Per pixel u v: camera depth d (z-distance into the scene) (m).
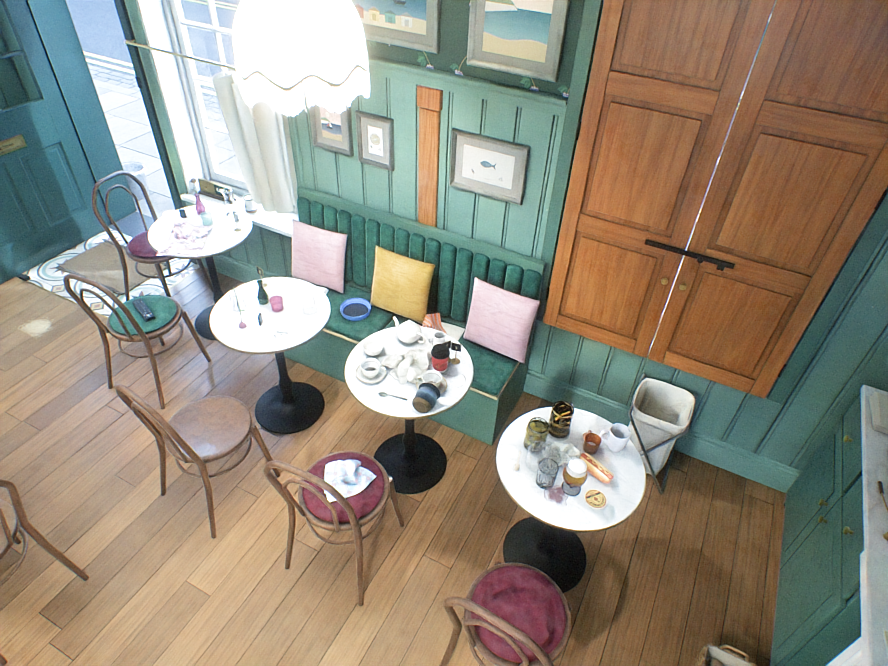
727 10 2.092
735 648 2.383
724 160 2.377
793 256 2.470
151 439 3.327
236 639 2.551
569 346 3.355
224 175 4.158
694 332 2.895
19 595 2.656
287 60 1.853
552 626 2.173
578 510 2.245
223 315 3.016
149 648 2.511
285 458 3.265
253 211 3.993
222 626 2.589
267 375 3.731
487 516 3.042
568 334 3.308
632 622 2.668
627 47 2.308
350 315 3.477
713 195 2.475
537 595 2.257
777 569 2.884
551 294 3.160
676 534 3.006
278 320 3.003
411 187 3.226
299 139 3.402
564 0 2.324
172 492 3.078
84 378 3.655
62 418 3.415
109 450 3.261
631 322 3.031
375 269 3.404
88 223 4.730
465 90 2.743
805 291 2.527
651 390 3.146
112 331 3.314
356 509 2.506
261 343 2.871
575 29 2.386
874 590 1.614
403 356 2.797
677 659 2.558
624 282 2.916
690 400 3.044
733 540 2.992
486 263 3.175
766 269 2.550
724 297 2.717
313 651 2.526
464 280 3.294
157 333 3.318
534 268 3.076
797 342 2.712
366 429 3.437
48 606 2.625
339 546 2.889
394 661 2.509
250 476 3.169
